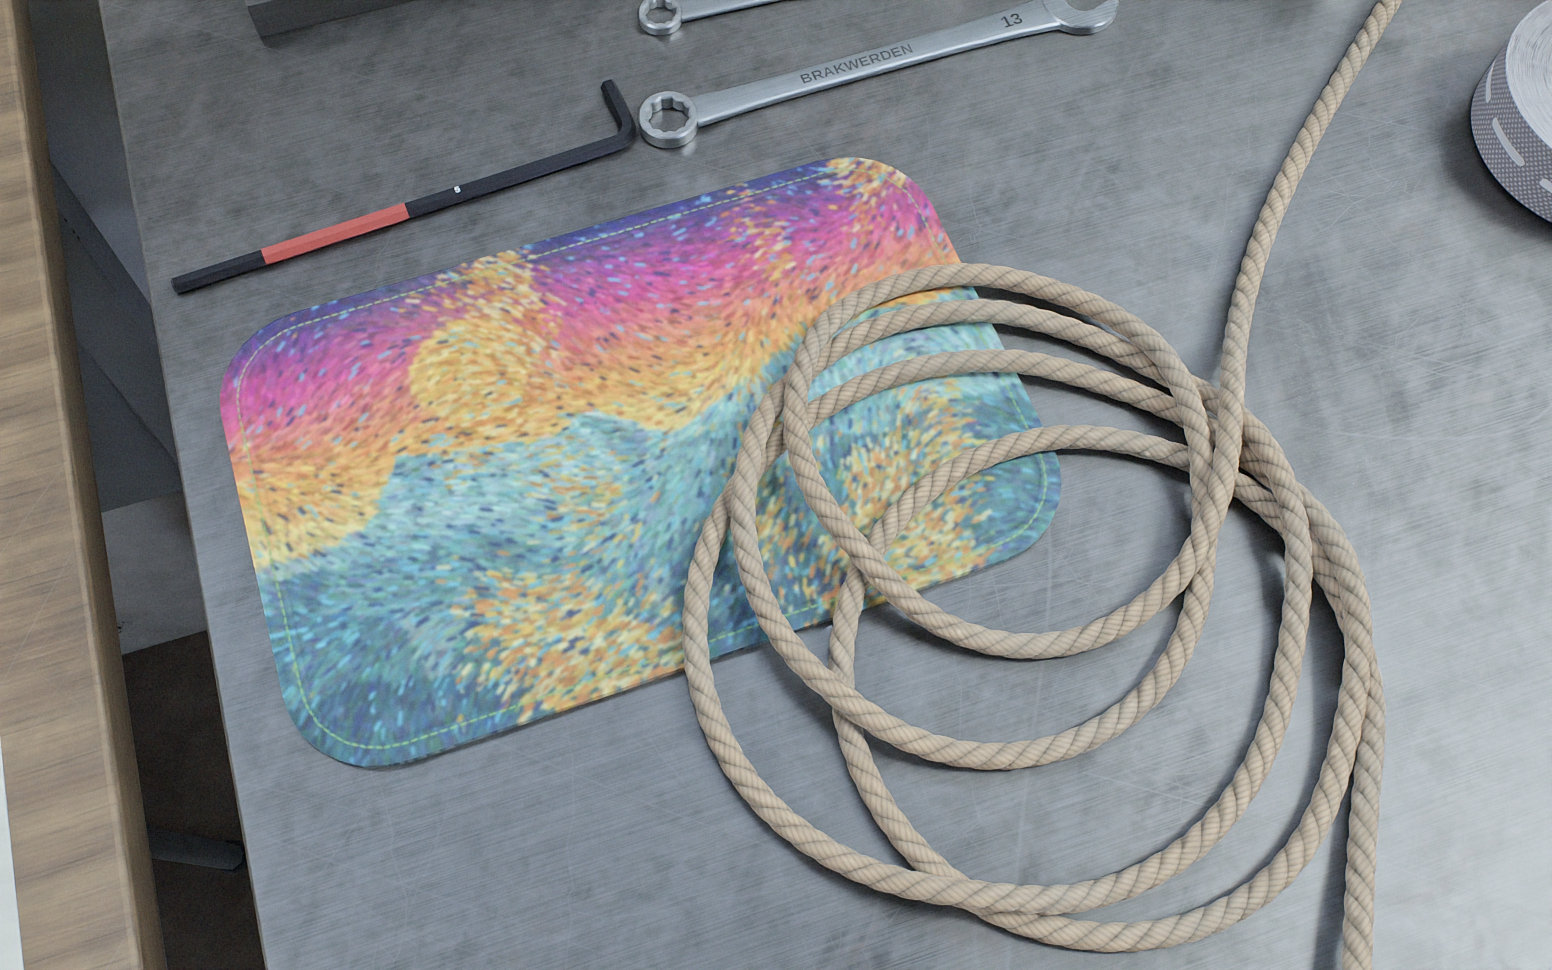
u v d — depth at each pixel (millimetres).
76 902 448
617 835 388
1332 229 473
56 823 459
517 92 500
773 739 399
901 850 380
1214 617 414
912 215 473
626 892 381
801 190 477
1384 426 441
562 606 413
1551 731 399
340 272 468
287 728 401
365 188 482
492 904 380
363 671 405
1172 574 408
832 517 409
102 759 468
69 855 455
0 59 598
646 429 439
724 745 391
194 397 447
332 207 479
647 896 380
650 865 384
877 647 410
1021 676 406
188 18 516
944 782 393
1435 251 469
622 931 377
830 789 393
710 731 392
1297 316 458
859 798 392
